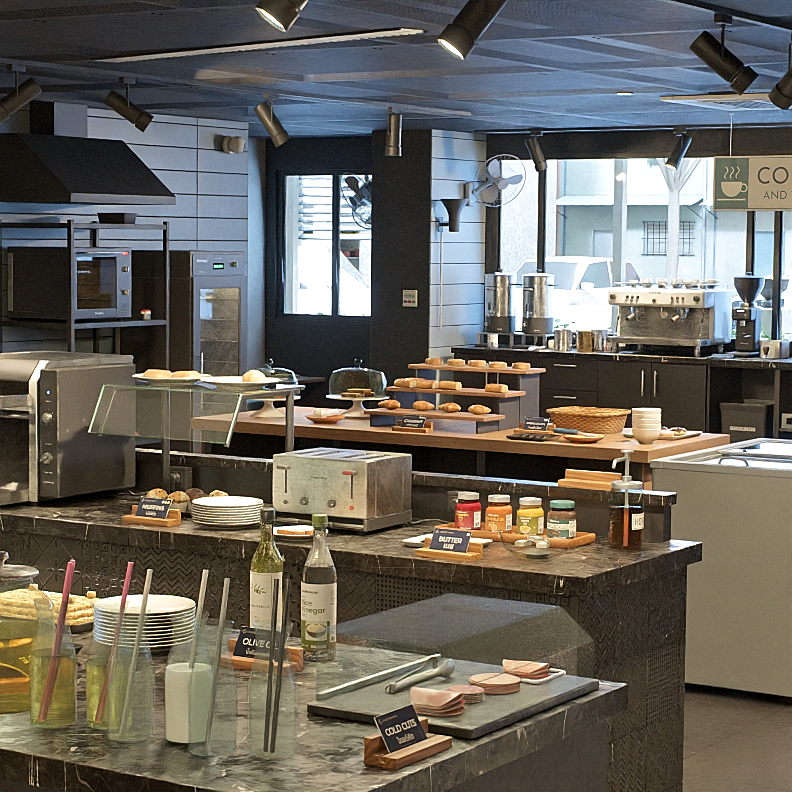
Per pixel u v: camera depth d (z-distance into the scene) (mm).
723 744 6903
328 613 3870
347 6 6884
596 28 7506
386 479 5595
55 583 5840
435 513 5850
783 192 12313
